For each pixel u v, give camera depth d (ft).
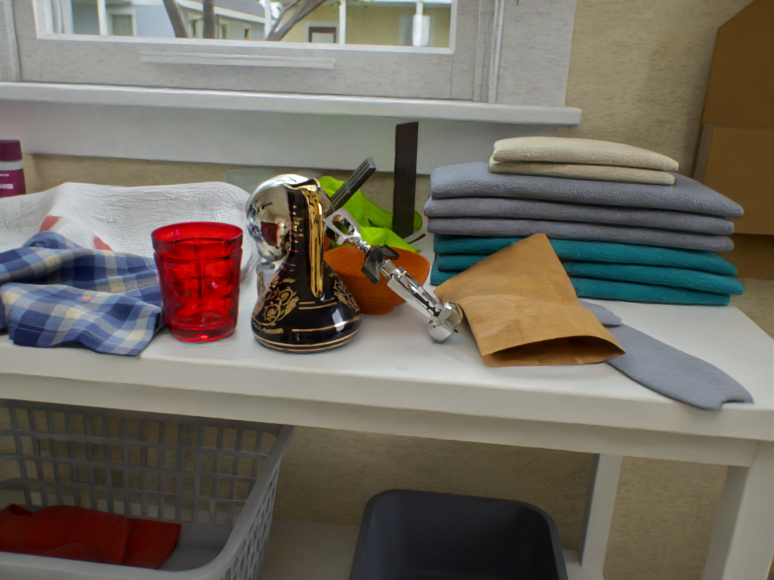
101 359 1.932
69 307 2.021
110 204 2.964
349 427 2.022
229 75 3.533
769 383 1.885
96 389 2.083
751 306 3.511
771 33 2.979
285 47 3.457
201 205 2.875
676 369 1.877
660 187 2.413
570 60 3.235
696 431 1.789
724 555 2.037
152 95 3.310
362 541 3.355
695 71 3.187
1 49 3.554
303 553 3.923
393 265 2.053
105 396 2.088
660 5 3.115
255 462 3.748
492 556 3.748
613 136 3.323
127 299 2.143
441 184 2.497
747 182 3.081
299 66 3.413
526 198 2.509
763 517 1.956
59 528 3.773
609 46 3.196
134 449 4.256
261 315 1.973
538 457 3.940
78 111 3.545
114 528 3.764
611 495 3.722
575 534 4.077
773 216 3.117
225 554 2.573
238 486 4.254
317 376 1.868
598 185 2.420
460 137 3.359
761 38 2.990
